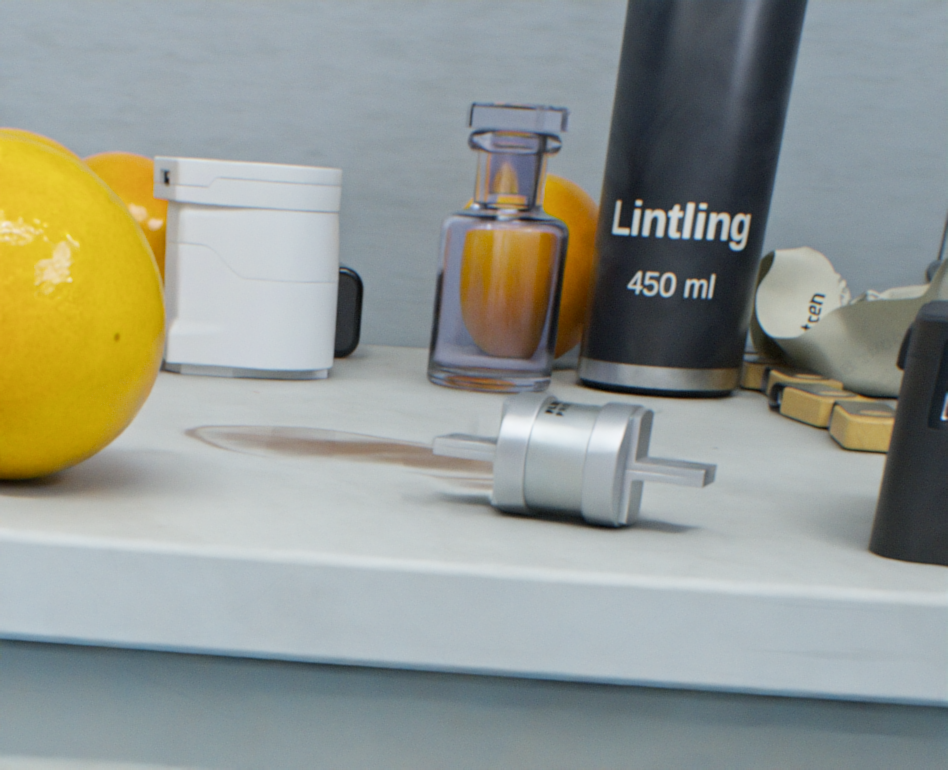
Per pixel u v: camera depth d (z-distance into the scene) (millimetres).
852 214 795
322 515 391
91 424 382
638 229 652
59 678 381
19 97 793
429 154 793
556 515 410
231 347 638
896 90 778
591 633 354
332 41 779
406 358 762
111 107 792
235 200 621
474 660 357
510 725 380
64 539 352
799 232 799
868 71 776
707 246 647
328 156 795
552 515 410
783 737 379
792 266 702
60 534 353
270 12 776
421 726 381
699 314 655
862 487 478
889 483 379
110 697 382
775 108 639
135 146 798
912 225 796
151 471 432
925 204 793
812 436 580
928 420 369
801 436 578
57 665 380
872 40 771
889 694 356
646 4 634
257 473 441
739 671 355
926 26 769
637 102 643
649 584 350
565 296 721
